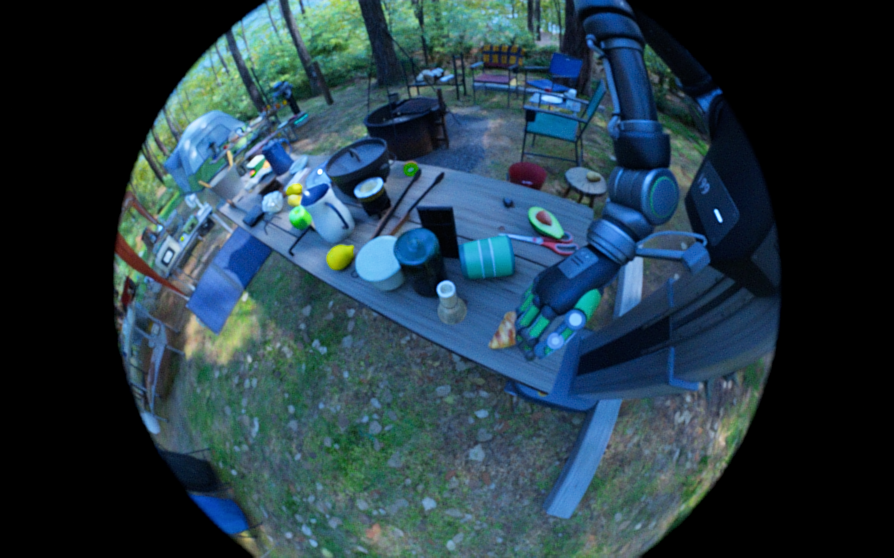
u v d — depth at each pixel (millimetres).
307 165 954
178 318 1665
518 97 2899
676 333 328
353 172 584
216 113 3472
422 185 708
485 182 679
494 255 443
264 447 986
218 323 1457
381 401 1110
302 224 652
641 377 400
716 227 126
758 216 59
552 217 538
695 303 286
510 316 429
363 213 681
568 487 712
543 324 230
